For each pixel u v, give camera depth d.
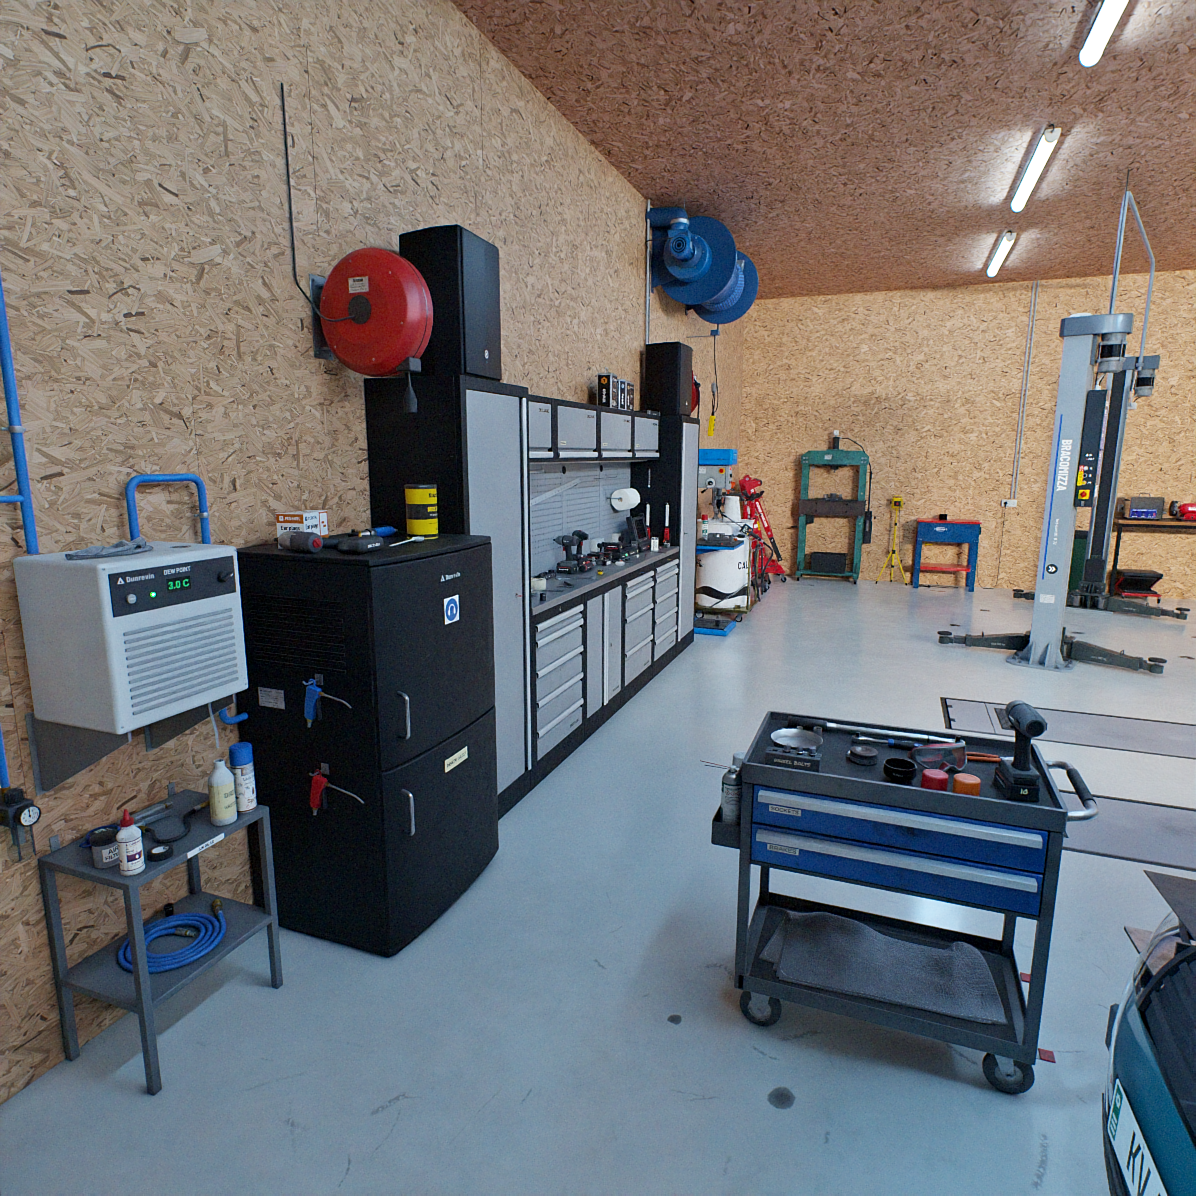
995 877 1.860
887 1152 1.862
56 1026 2.110
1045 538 6.012
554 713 4.040
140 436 2.217
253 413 2.597
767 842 2.060
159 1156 1.845
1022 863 1.861
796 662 6.226
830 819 2.017
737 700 5.259
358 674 2.388
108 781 2.200
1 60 1.820
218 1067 2.110
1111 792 3.854
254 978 2.465
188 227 2.316
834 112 4.613
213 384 2.438
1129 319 5.522
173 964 2.118
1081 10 3.556
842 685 5.612
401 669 2.438
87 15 1.998
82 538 2.079
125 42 2.097
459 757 2.786
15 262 1.878
